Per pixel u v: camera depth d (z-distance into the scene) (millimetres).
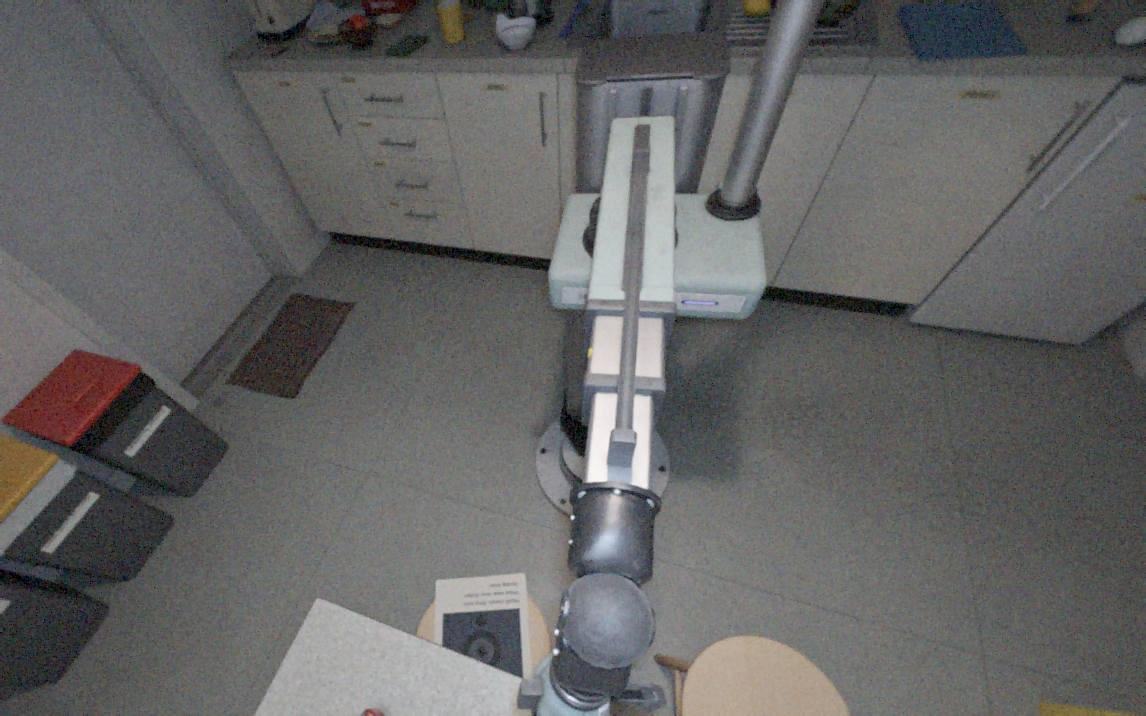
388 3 1746
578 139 798
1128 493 1366
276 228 2215
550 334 1994
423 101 1648
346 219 2287
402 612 1450
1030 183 1280
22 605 1317
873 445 1545
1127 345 1608
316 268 2458
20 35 1384
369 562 1551
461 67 1489
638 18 1581
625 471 386
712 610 1341
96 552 1478
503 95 1540
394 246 2424
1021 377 1607
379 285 2317
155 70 1630
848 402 1641
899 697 1180
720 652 890
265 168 2099
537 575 1458
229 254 2193
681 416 1697
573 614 336
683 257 715
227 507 1737
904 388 1642
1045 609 1240
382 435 1823
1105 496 1370
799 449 1570
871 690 1195
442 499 1641
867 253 1579
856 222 1507
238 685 1397
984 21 1162
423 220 2124
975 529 1367
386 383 1965
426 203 2034
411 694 669
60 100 1502
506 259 2238
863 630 1267
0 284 1358
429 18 1703
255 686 1389
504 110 1580
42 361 1493
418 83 1600
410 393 1919
